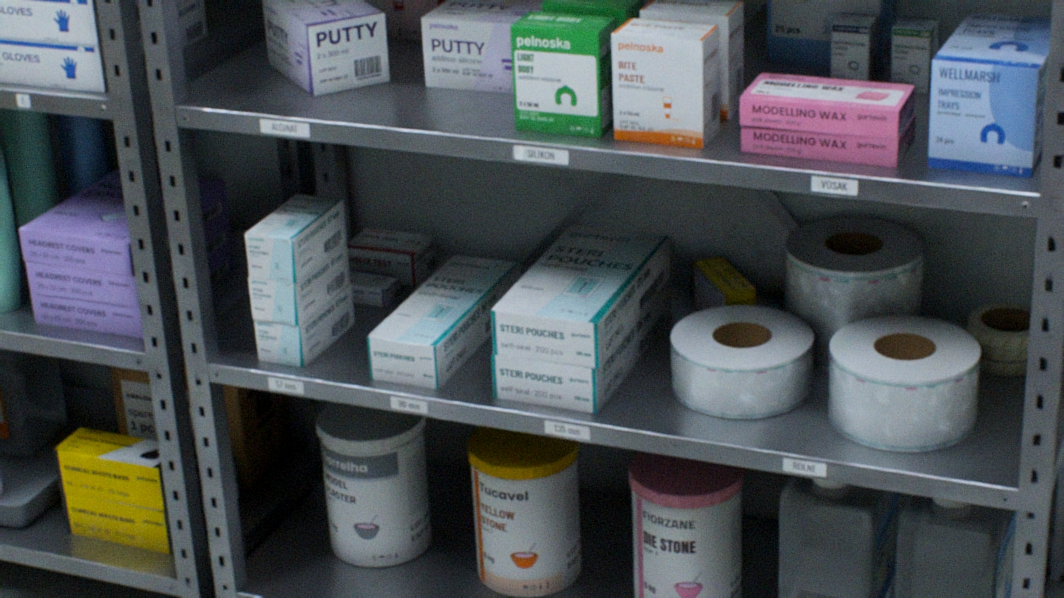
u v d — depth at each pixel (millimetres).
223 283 2972
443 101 2539
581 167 2372
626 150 2346
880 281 2563
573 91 2375
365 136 2472
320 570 2927
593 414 2541
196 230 2654
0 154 2819
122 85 2581
